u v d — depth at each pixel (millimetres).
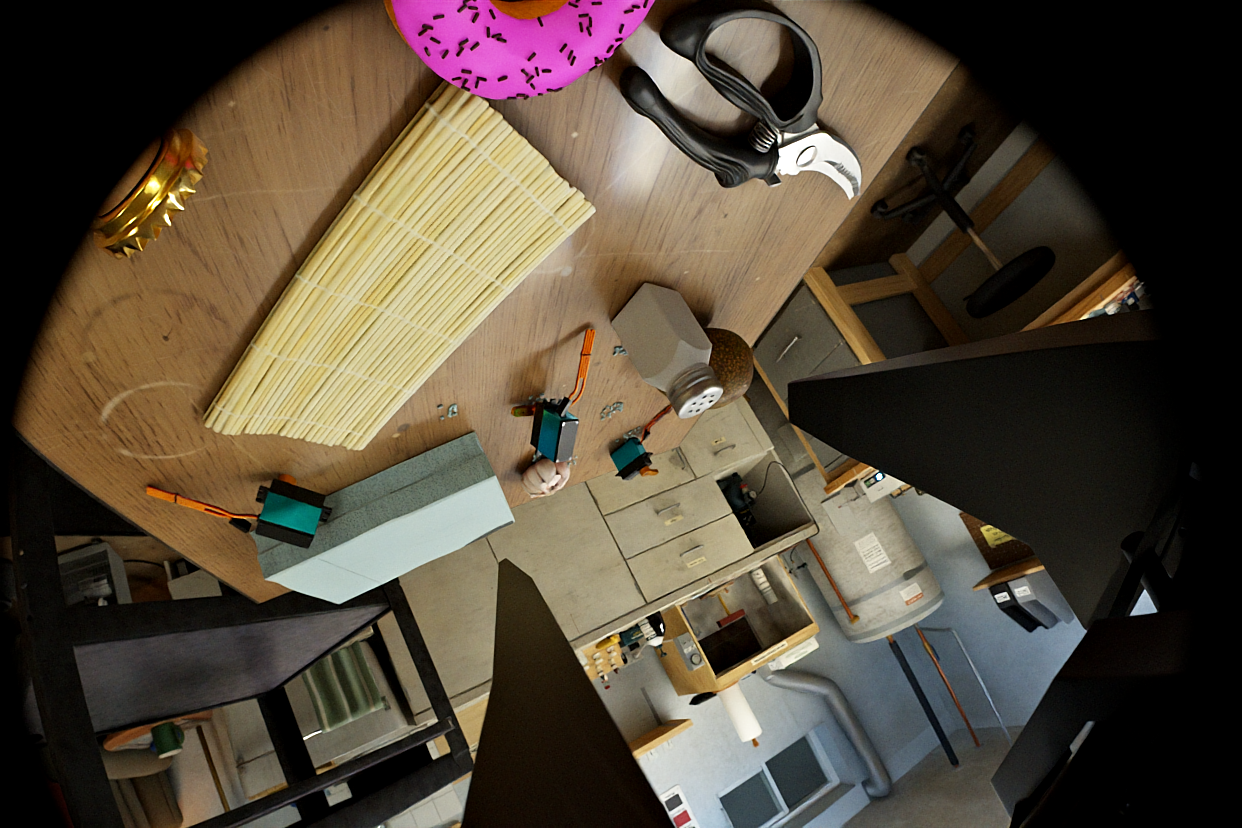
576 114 235
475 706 1842
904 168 1595
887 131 333
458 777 1004
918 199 1663
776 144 292
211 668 934
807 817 2619
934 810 2255
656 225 335
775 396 2398
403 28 145
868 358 1893
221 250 212
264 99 163
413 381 353
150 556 1648
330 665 1695
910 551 2504
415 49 154
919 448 99
